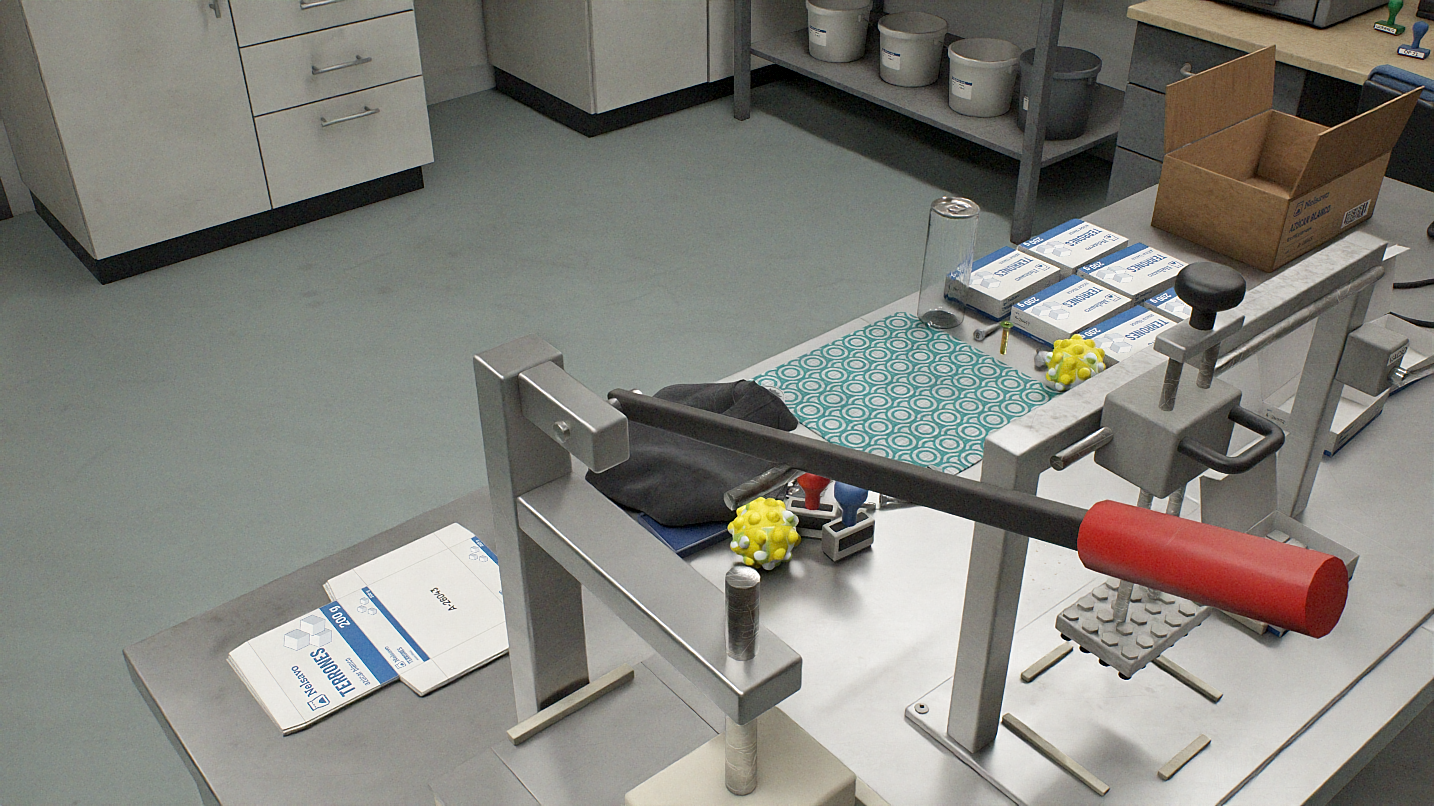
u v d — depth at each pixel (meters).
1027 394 1.481
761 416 1.372
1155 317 1.565
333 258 3.592
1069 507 0.511
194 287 3.458
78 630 2.390
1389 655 1.142
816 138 4.280
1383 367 1.152
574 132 4.327
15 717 2.216
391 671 1.121
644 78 4.239
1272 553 0.439
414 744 1.062
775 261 3.572
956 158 4.144
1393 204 1.893
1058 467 0.896
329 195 3.779
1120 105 3.866
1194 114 1.796
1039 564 1.243
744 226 3.749
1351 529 1.272
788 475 0.640
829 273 3.514
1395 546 1.263
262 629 1.173
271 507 2.686
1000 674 1.008
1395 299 1.663
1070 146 3.614
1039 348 1.554
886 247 3.639
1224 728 1.063
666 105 4.438
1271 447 0.879
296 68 3.480
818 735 1.069
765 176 4.034
